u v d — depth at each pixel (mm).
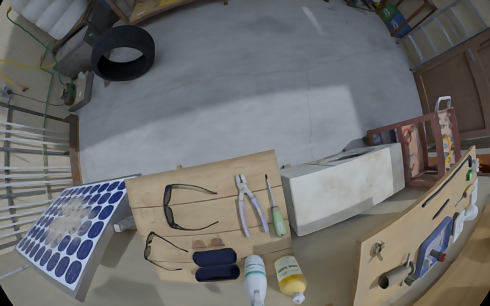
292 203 698
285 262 416
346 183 690
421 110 1278
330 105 1273
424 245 180
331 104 1274
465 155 214
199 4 1385
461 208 193
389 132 1119
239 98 1278
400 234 199
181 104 1278
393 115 1269
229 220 477
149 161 1240
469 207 169
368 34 1358
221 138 1253
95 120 1277
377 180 688
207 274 419
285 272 367
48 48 728
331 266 435
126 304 289
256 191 487
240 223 476
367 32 1361
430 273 155
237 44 1323
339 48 1327
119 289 361
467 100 562
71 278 179
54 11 440
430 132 1163
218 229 475
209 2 1385
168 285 456
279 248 468
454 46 542
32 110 662
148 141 1254
